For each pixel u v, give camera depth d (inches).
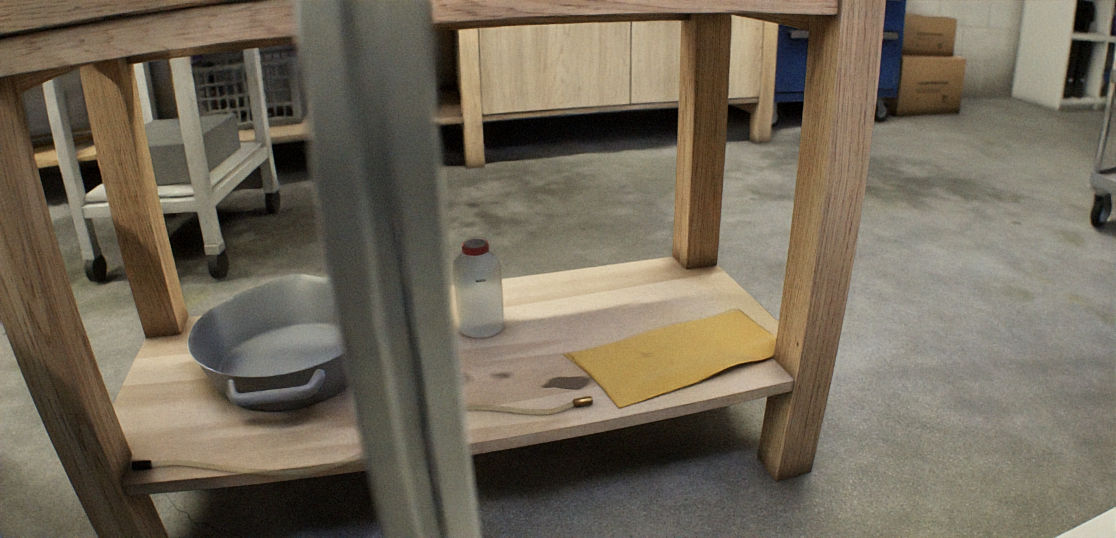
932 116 119.74
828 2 26.42
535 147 99.41
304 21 7.40
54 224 75.15
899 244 65.88
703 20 39.55
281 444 29.42
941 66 117.45
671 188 82.09
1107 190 65.24
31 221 21.72
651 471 37.71
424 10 7.68
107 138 32.99
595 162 92.16
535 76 87.94
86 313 54.31
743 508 34.64
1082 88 131.57
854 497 34.72
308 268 62.94
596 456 39.04
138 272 36.15
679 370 34.45
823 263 31.12
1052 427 38.29
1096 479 33.40
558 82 89.04
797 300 32.79
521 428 30.84
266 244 68.34
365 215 8.50
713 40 40.19
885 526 32.51
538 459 38.87
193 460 28.02
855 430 40.03
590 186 83.11
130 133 33.28
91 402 24.82
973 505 33.08
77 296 57.31
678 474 37.39
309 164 94.56
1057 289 55.62
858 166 29.59
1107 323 49.51
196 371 34.65
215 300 56.95
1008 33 136.06
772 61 95.86
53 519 31.89
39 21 18.85
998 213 73.52
